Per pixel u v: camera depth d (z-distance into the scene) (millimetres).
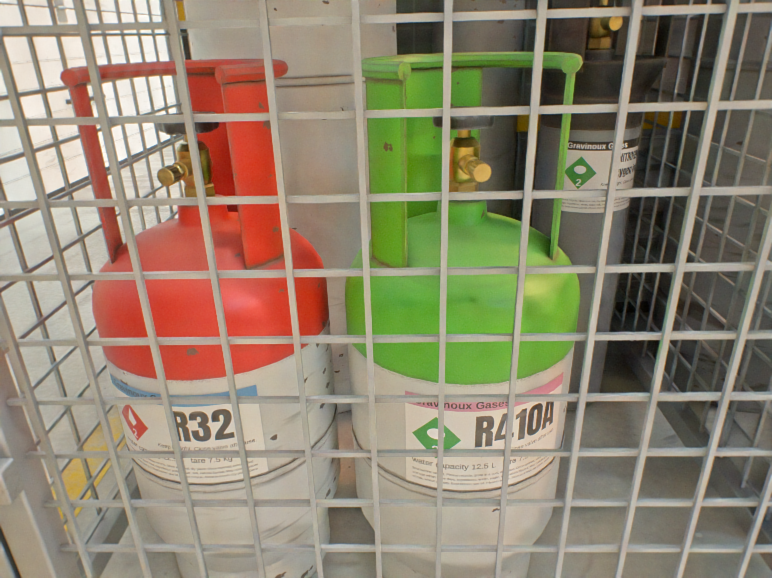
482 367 473
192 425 516
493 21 818
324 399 413
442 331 383
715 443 416
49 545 469
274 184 503
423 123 581
